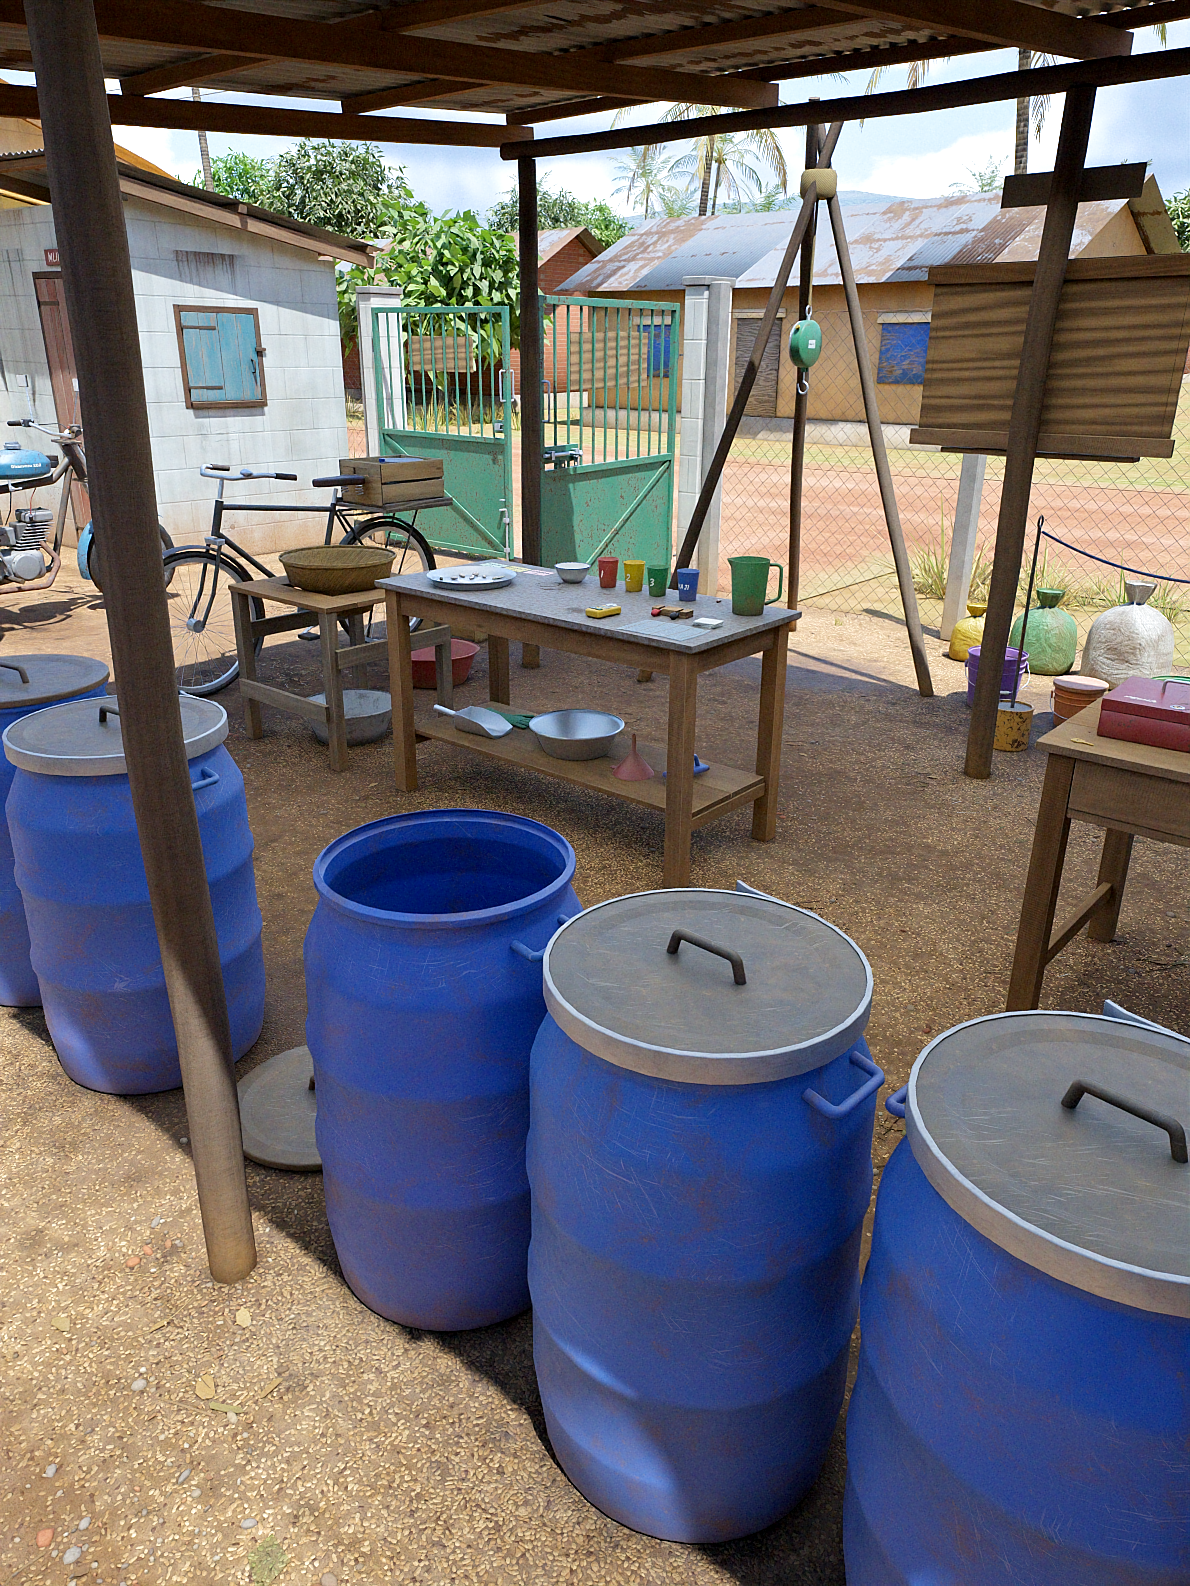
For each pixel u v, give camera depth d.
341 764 4.519
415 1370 1.905
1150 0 3.692
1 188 7.895
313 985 1.828
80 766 2.295
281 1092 2.564
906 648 6.425
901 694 5.580
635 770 3.793
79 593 7.571
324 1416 1.826
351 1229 1.945
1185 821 2.462
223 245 8.197
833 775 4.524
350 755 4.692
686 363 7.157
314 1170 2.352
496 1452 1.769
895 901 3.505
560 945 1.597
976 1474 1.191
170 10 2.807
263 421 8.757
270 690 4.633
